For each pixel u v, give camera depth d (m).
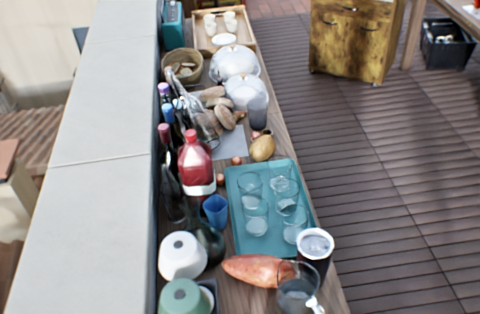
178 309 0.824
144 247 1.003
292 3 4.624
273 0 4.722
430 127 2.931
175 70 1.953
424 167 2.654
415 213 2.397
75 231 1.055
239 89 1.703
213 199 1.281
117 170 1.208
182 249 0.924
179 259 0.909
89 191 1.154
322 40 3.266
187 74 1.914
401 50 3.721
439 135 2.864
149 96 1.478
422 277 2.102
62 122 1.403
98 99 1.488
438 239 2.257
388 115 3.064
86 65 1.676
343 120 3.059
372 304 2.018
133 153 1.259
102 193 1.145
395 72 3.470
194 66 1.964
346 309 1.083
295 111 3.182
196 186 1.242
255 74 1.945
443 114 3.026
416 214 2.390
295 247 1.230
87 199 1.133
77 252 1.007
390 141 2.856
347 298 2.050
